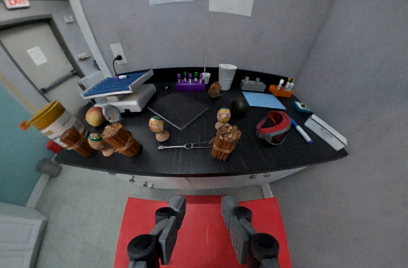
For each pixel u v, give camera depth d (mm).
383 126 142
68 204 630
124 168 218
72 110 1244
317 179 423
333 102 342
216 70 543
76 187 779
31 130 533
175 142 281
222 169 234
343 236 204
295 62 481
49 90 772
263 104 436
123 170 215
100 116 289
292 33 355
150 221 178
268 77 570
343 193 270
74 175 865
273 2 261
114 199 804
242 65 528
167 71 530
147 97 384
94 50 349
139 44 398
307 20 286
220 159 245
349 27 168
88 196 757
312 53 398
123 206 779
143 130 306
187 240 161
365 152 206
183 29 373
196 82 487
